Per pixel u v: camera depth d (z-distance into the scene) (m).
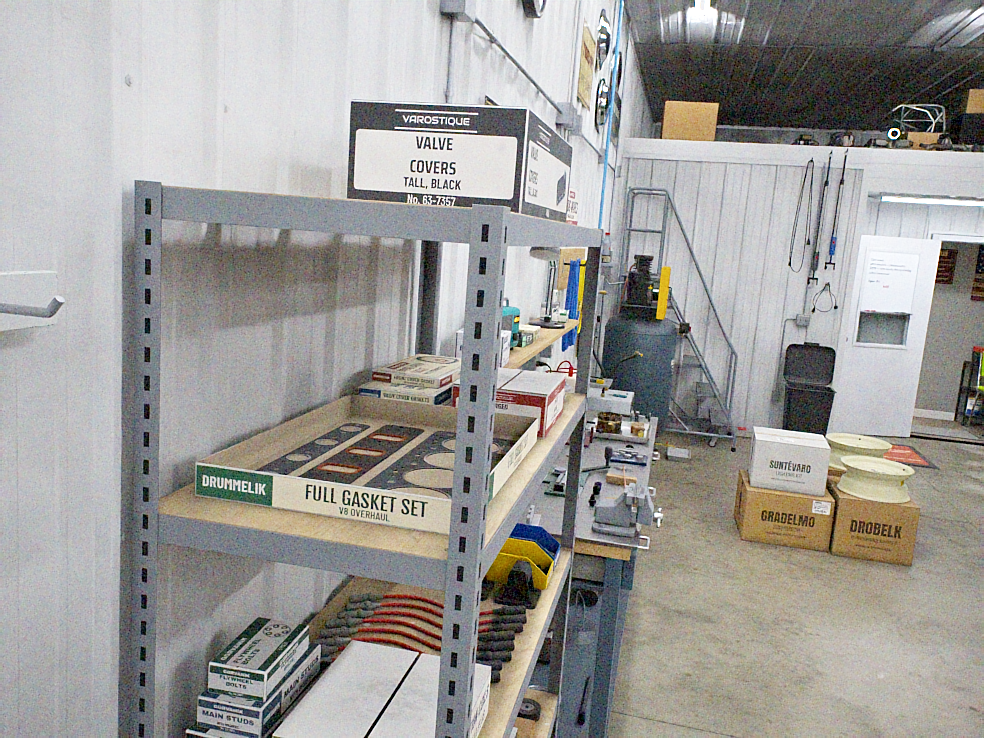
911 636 4.057
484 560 1.066
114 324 1.042
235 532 1.084
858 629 4.084
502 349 2.507
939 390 9.782
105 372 1.047
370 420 1.688
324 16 1.551
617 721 3.139
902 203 8.445
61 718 1.056
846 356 8.413
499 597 1.896
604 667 2.503
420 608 1.820
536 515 2.610
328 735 1.215
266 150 1.398
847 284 7.699
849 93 9.461
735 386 8.077
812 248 7.711
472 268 0.959
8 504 0.929
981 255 9.467
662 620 4.005
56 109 0.935
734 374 7.332
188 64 1.165
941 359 9.731
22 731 0.996
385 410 1.698
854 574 4.787
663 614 4.070
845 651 3.845
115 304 1.040
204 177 1.224
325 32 1.562
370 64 1.786
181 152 1.165
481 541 1.021
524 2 3.058
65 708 1.060
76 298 0.999
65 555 1.027
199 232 1.233
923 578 4.814
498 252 0.950
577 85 4.636
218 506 1.146
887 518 4.969
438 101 2.278
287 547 1.069
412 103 1.324
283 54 1.409
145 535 1.113
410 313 2.234
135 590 1.129
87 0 0.968
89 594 1.083
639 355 6.727
